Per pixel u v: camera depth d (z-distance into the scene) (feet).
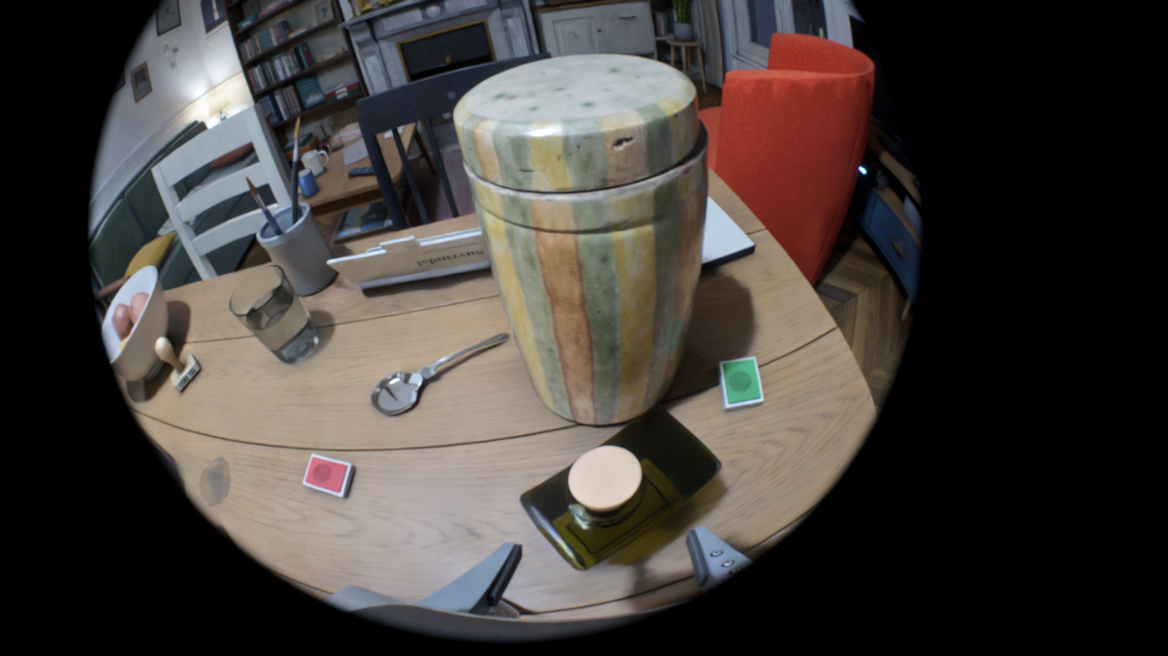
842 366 0.753
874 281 3.272
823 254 3.034
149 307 1.198
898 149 2.698
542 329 0.682
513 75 0.674
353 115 9.779
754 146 2.563
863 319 2.985
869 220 3.352
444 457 0.901
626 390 0.751
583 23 8.378
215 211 6.016
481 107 0.564
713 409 0.835
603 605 0.482
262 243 1.374
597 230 0.517
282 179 2.654
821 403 0.705
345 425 1.018
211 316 1.568
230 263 6.257
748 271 1.157
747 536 0.507
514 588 0.571
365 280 1.435
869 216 3.341
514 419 0.962
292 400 1.114
